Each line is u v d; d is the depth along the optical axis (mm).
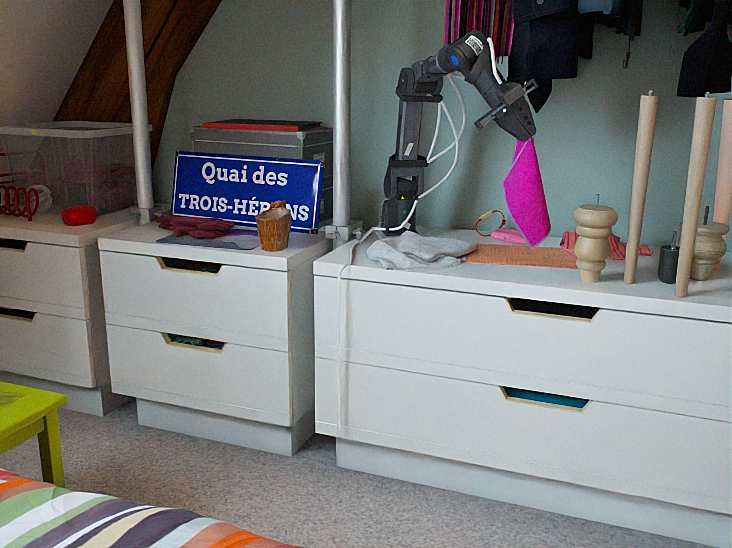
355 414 1765
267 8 2170
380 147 2152
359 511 1708
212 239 1893
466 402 1652
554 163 1986
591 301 1494
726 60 1400
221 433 2011
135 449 1973
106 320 1972
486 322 1587
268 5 2166
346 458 1884
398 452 1824
